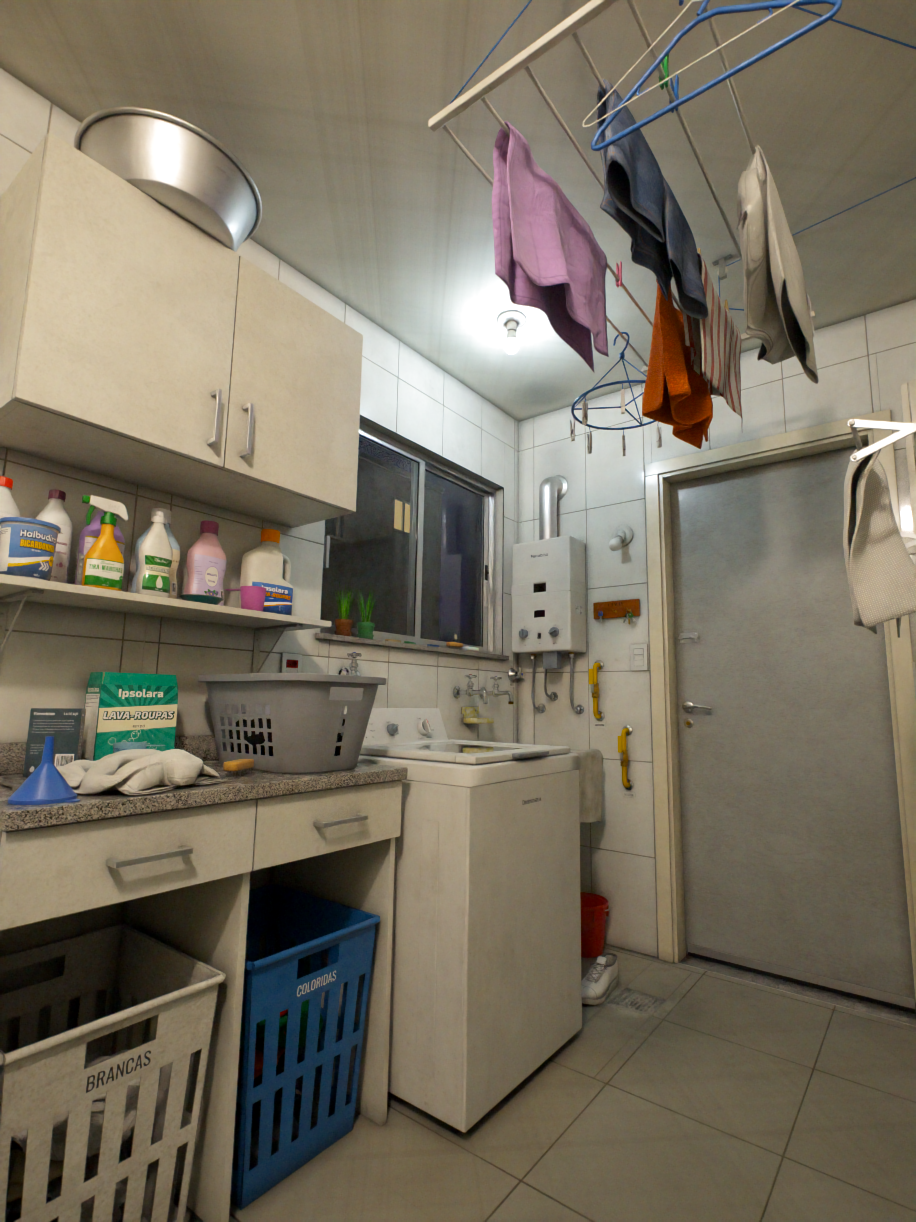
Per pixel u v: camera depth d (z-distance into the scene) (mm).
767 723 2538
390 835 1613
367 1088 1582
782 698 2516
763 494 2659
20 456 1483
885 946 2215
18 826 957
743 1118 1589
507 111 1606
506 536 3192
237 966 1267
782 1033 2005
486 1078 1554
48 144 1291
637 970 2464
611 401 3047
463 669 2815
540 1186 1356
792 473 2599
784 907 2420
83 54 1478
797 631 2513
